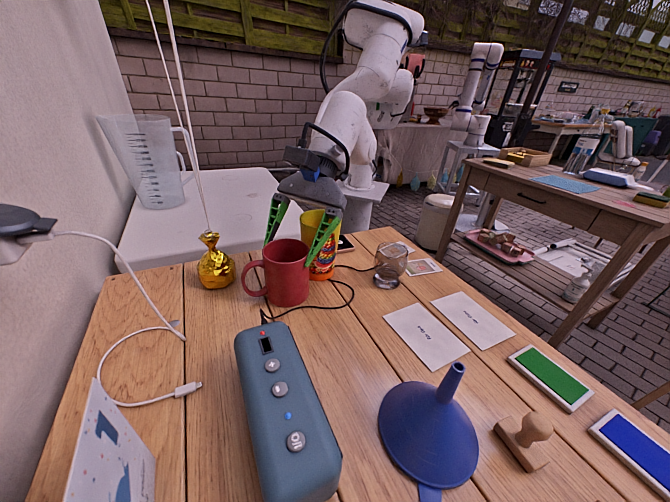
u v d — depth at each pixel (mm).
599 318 1491
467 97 2661
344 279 554
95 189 640
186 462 286
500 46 2432
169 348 392
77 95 650
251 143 3042
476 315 486
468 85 2623
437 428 274
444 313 485
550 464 298
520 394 366
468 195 2985
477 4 3350
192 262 572
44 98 496
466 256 2122
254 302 482
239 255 605
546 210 1268
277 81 2835
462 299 521
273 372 291
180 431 303
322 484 222
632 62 5332
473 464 285
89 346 387
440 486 270
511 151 1670
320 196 453
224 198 923
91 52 825
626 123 5153
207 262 481
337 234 497
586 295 1181
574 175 1422
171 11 2308
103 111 821
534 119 4566
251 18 2546
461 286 559
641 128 5504
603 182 1307
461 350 419
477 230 1900
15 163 382
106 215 673
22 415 306
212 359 382
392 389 351
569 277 1535
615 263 1074
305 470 220
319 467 223
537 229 2632
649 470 290
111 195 738
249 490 264
